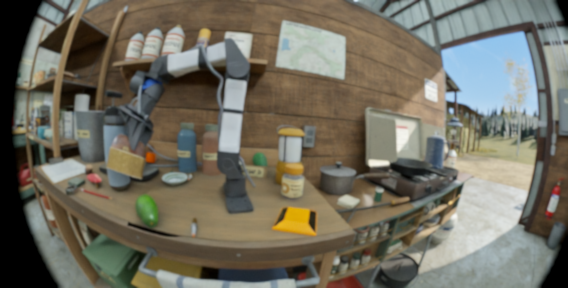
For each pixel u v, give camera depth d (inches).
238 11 29.00
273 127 33.20
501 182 72.55
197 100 28.48
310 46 34.11
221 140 15.93
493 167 128.60
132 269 11.27
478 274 14.37
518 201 32.52
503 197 48.15
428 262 31.30
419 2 89.24
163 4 22.92
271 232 12.00
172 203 12.71
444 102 52.05
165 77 14.18
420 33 96.73
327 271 13.30
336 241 11.70
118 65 16.76
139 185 13.47
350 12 36.58
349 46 36.96
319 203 18.17
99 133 13.78
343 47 36.41
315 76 34.96
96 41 15.56
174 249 7.98
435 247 37.27
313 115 35.46
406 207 20.00
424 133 39.96
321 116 35.99
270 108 32.82
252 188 20.83
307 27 33.59
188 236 9.05
